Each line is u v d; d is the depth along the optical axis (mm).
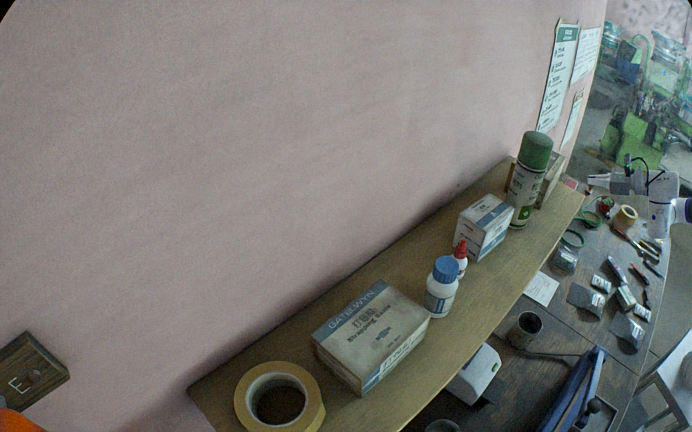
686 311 1904
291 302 547
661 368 919
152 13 208
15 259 207
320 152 428
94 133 226
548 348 1033
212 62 272
